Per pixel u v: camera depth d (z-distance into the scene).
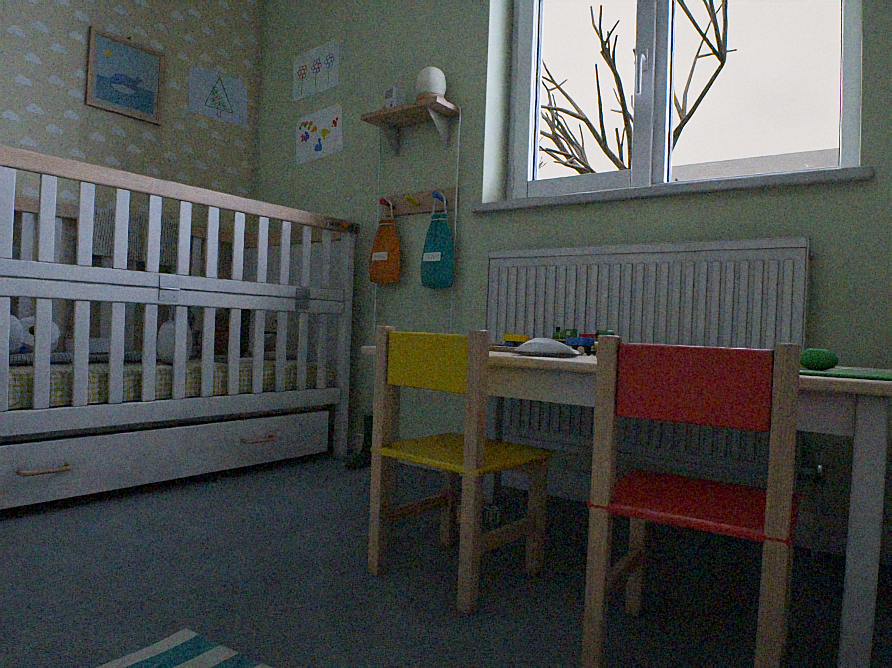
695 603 1.171
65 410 1.536
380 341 1.250
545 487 1.288
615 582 0.976
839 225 1.464
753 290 1.489
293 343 2.504
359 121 2.458
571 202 1.866
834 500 1.462
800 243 1.427
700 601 1.181
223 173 2.734
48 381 1.506
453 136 2.174
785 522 0.772
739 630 1.063
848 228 1.452
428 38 2.248
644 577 1.111
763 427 0.794
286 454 2.124
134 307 2.387
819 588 1.252
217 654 0.904
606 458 0.902
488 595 1.182
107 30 2.291
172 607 1.069
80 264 1.556
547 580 1.264
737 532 0.803
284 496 1.796
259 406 2.023
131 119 2.387
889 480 1.395
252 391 2.009
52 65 2.144
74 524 1.461
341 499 1.793
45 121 2.137
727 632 1.055
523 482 1.970
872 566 0.850
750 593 1.222
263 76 2.846
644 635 1.039
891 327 1.397
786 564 0.772
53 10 2.134
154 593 1.119
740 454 1.506
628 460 1.674
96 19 2.256
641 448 1.657
